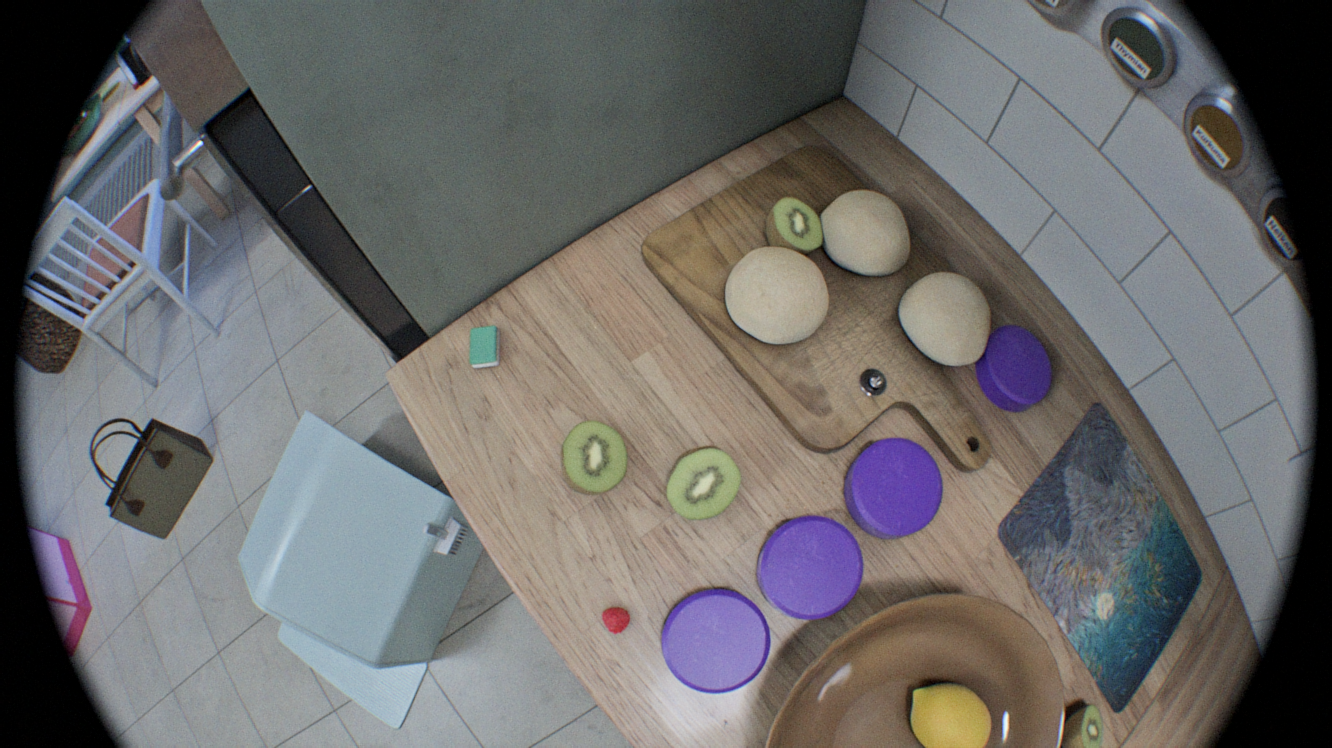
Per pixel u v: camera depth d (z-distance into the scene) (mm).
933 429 484
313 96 268
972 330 460
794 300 470
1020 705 372
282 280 1651
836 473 490
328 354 1549
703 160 600
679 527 477
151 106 1166
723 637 418
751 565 465
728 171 602
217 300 1642
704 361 527
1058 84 382
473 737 1196
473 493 489
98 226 931
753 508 481
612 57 403
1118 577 440
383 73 291
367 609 989
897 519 445
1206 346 375
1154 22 228
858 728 408
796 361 506
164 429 1248
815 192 569
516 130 409
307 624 919
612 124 470
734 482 457
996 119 477
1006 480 482
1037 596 442
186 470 1342
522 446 503
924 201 589
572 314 545
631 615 453
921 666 417
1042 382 483
